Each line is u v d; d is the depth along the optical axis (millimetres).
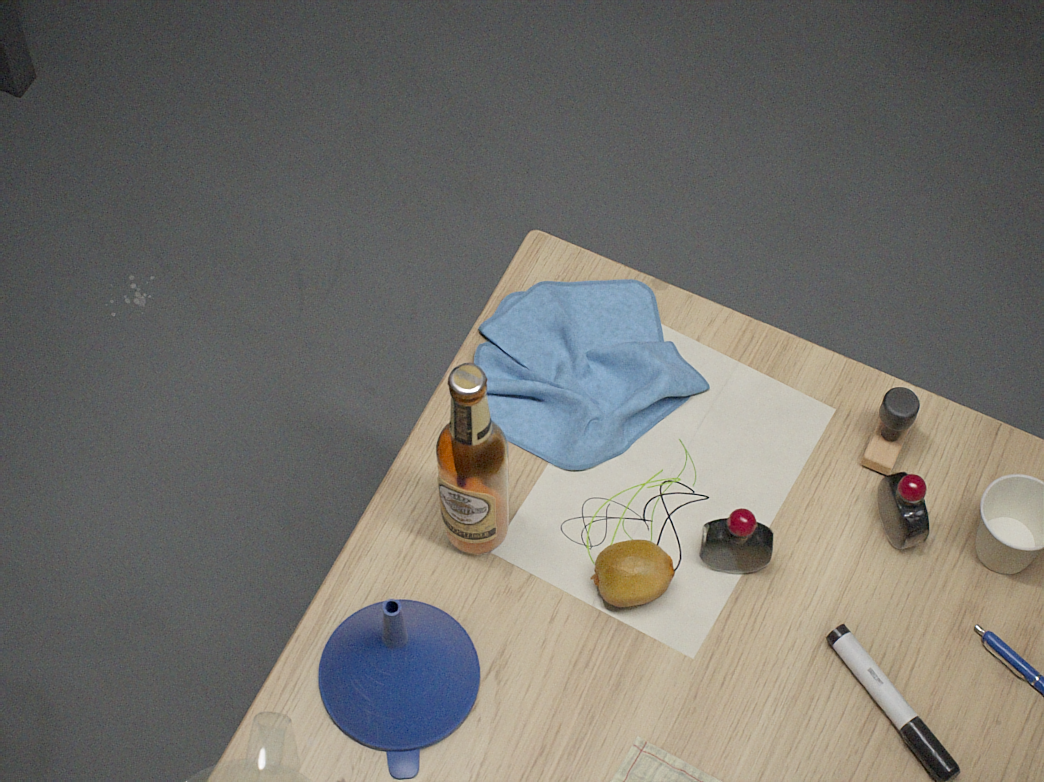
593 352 1539
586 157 2693
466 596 1455
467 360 1551
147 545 2408
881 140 2713
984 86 2761
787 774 1390
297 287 2589
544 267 1594
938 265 2615
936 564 1469
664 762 1393
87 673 2326
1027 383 2529
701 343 1560
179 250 2616
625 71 2766
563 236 2630
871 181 2679
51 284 2589
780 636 1441
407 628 1369
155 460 2464
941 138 2716
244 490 2445
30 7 2818
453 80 2755
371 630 1382
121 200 2654
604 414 1502
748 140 2710
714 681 1424
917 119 2731
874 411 1532
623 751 1398
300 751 1396
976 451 1516
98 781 2262
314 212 2646
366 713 1384
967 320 2574
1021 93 2756
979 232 2641
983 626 1445
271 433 2484
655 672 1427
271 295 2582
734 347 1559
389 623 1323
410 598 1453
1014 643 1439
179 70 2762
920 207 2660
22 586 2379
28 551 2402
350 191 2663
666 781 1386
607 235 2632
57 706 2306
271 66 2766
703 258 2616
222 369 2528
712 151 2700
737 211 2653
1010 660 1424
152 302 2576
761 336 1564
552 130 2715
